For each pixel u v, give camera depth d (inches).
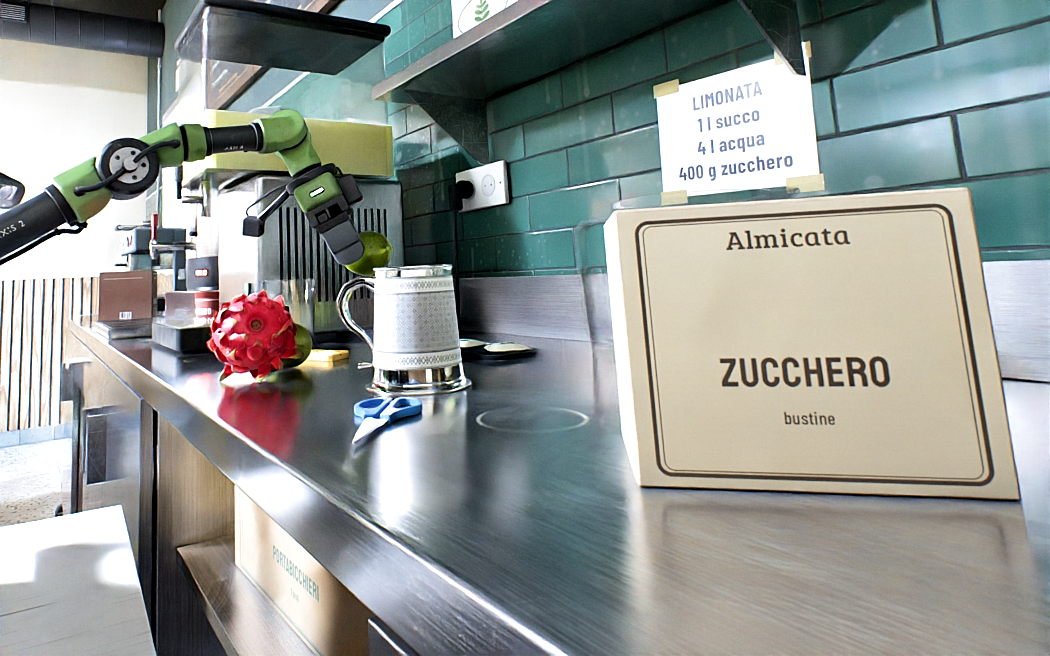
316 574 24.27
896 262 11.84
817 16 27.87
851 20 26.69
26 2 156.65
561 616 8.05
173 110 156.43
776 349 12.16
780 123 28.97
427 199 54.90
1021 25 22.12
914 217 11.85
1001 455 11.09
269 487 16.07
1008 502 11.00
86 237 181.33
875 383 11.69
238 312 28.09
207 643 34.86
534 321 41.21
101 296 75.12
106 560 27.00
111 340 53.59
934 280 11.65
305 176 31.25
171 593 34.32
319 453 16.06
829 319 12.00
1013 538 9.63
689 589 8.57
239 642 25.29
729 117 31.10
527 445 15.92
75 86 185.43
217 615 27.43
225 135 30.43
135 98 193.37
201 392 25.88
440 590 9.42
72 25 159.41
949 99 23.75
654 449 12.49
